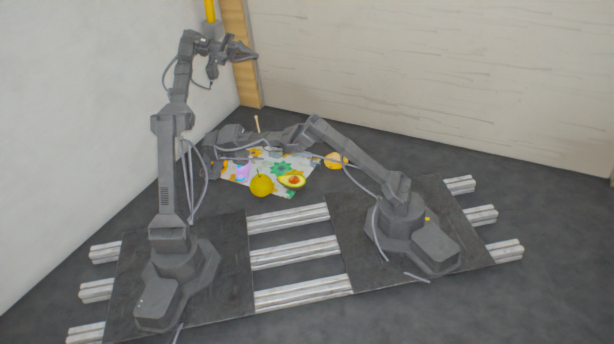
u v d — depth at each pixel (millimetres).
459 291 1148
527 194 1391
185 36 1322
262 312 1157
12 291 1240
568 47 1237
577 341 1015
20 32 1097
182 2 1542
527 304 1100
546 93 1342
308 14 1579
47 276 1322
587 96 1290
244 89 1918
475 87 1441
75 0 1202
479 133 1533
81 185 1359
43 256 1301
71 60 1234
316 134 1137
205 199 1521
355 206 1359
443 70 1459
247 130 1824
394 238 1231
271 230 1376
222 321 1100
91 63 1290
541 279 1151
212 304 1136
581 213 1310
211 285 1182
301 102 1845
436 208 1319
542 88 1339
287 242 1335
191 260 1162
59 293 1268
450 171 1510
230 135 1263
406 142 1658
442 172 1510
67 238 1359
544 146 1446
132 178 1533
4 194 1157
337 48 1605
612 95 1255
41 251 1291
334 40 1591
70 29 1209
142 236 1348
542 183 1422
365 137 1708
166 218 1142
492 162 1524
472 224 1301
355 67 1616
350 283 1145
